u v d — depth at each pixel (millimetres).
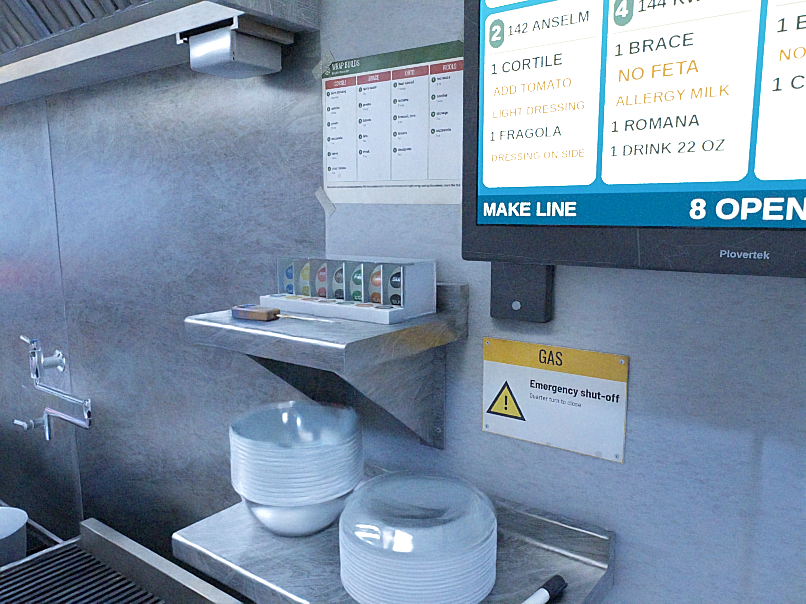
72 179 1524
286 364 941
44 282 1683
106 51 1131
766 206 406
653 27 433
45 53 1264
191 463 1369
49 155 1574
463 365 911
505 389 872
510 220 517
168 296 1341
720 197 422
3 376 1931
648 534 778
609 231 470
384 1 914
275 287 1133
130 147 1356
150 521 1506
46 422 1629
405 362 881
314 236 1059
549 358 827
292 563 807
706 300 705
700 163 426
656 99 438
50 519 1855
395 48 913
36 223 1668
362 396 1039
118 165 1393
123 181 1389
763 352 677
